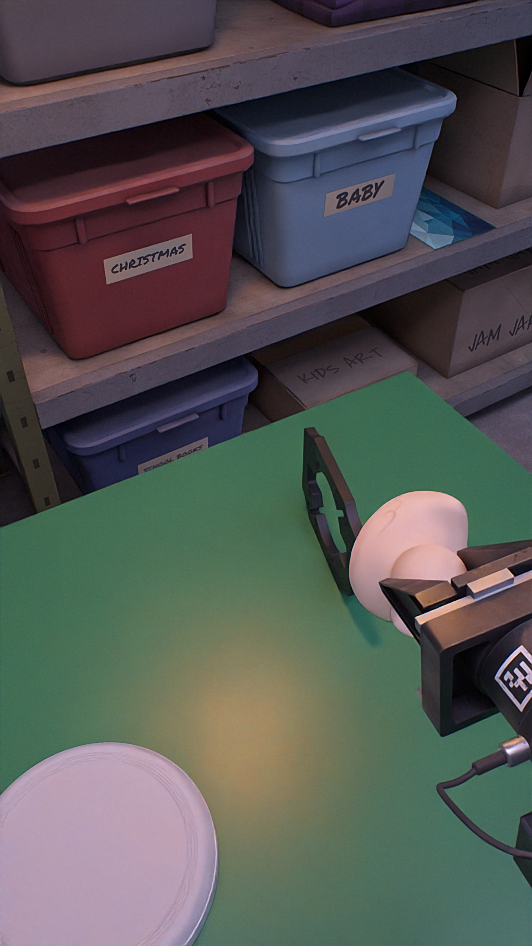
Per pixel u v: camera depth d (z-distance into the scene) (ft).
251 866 2.305
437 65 6.391
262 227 5.185
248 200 5.150
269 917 2.208
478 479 3.449
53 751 2.563
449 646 1.198
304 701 2.686
